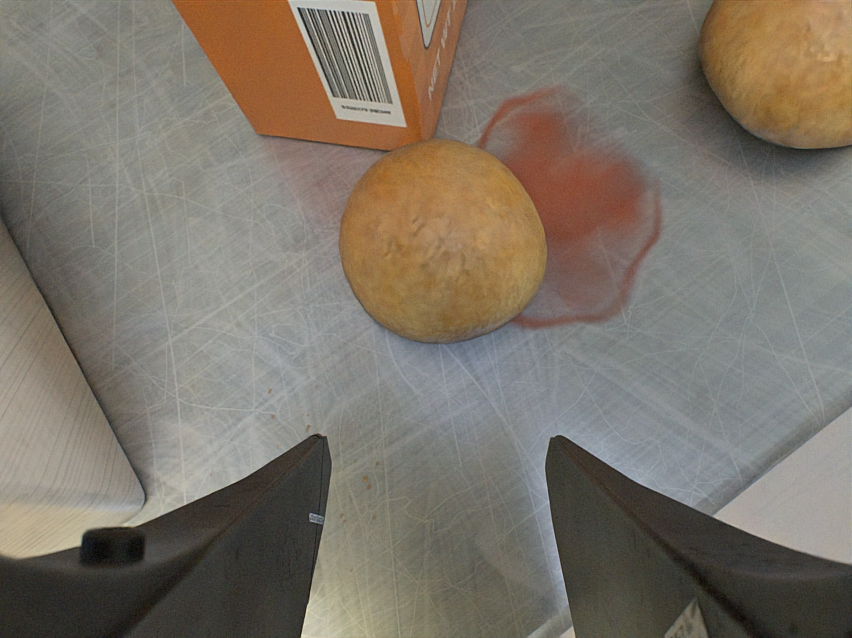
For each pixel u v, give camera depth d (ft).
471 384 0.704
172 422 0.734
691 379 0.676
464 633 0.630
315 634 0.647
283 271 0.774
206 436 0.724
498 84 0.816
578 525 0.377
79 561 0.208
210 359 0.751
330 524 0.677
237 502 0.302
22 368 0.640
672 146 0.760
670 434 0.662
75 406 0.688
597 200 0.749
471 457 0.680
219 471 0.710
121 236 0.818
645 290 0.711
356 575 0.659
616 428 0.671
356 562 0.663
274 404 0.725
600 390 0.684
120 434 0.737
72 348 0.778
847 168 0.725
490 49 0.834
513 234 0.615
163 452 0.724
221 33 0.656
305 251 0.779
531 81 0.812
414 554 0.658
